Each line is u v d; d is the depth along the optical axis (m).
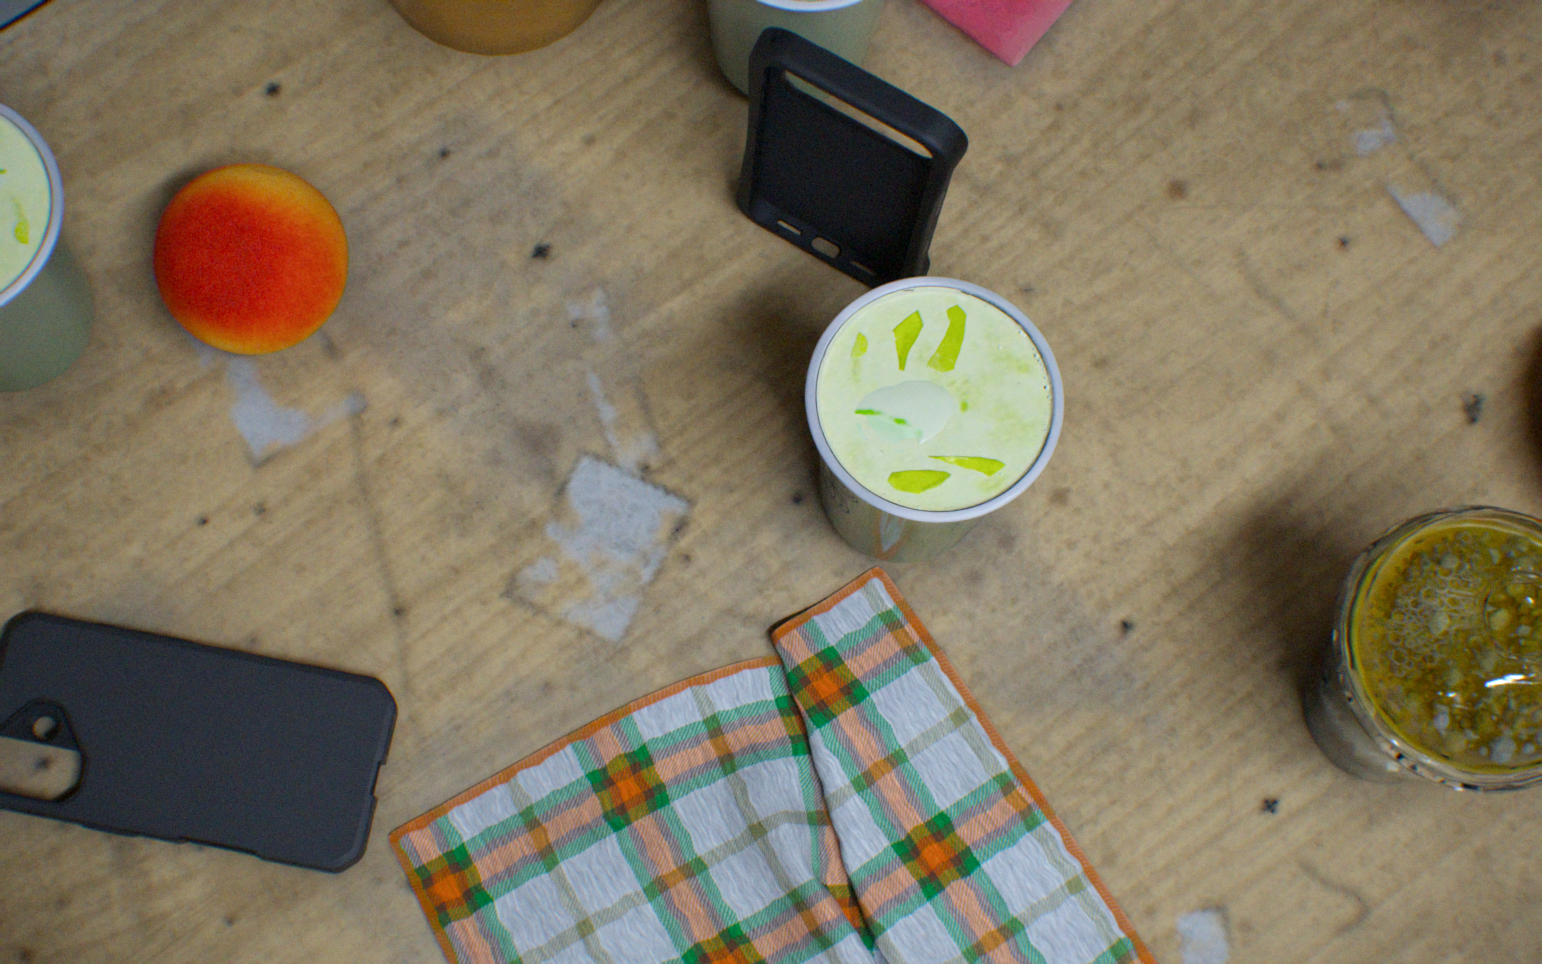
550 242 0.989
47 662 0.922
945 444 0.844
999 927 0.922
